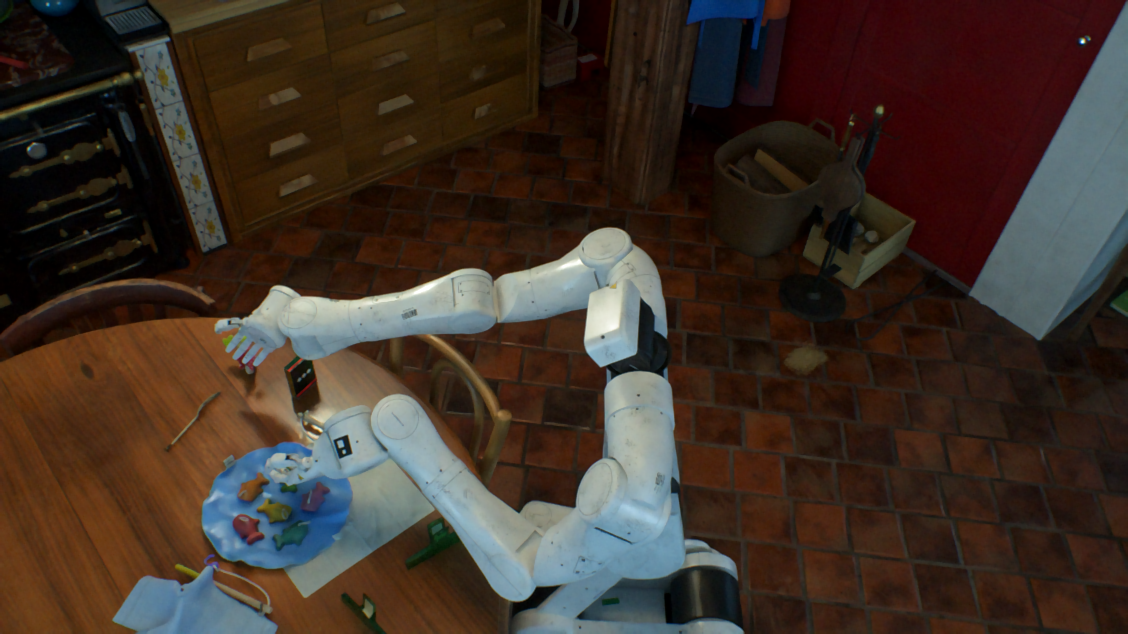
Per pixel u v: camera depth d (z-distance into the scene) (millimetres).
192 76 2799
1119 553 2536
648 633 1845
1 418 1773
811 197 3232
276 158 3210
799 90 3498
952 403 2912
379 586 1557
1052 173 2830
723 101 3232
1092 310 3005
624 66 3256
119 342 1930
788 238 3360
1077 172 2765
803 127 3424
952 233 3263
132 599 1510
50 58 2536
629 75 3275
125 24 2678
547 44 4312
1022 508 2629
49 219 2706
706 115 3972
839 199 2796
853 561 2477
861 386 2946
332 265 3239
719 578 1919
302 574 1565
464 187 3601
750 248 3332
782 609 2366
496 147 3808
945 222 3266
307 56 3044
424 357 2943
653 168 3469
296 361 1796
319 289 3153
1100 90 2603
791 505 2605
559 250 3353
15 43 2586
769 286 3267
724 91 3206
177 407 1813
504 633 1514
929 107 3108
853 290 3272
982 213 3123
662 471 1178
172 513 1640
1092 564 2506
